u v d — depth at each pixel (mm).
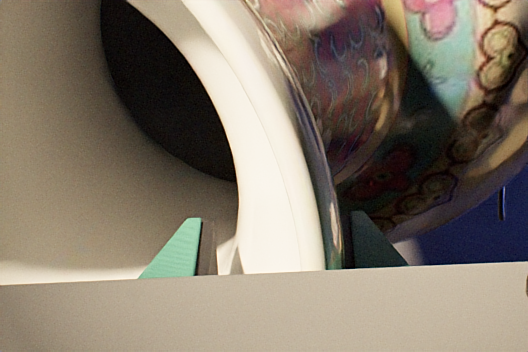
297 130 169
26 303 135
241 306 133
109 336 129
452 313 131
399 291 135
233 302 134
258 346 126
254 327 129
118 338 128
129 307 133
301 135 169
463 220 560
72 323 131
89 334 129
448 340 126
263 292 136
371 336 127
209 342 127
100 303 134
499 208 505
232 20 166
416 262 573
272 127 167
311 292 135
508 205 552
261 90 166
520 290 135
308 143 171
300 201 169
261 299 134
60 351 126
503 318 130
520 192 549
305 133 170
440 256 569
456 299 133
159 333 129
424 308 132
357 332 128
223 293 136
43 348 127
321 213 171
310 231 170
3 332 130
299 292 135
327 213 173
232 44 165
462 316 130
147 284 138
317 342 127
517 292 134
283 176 169
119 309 133
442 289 135
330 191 174
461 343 126
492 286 136
